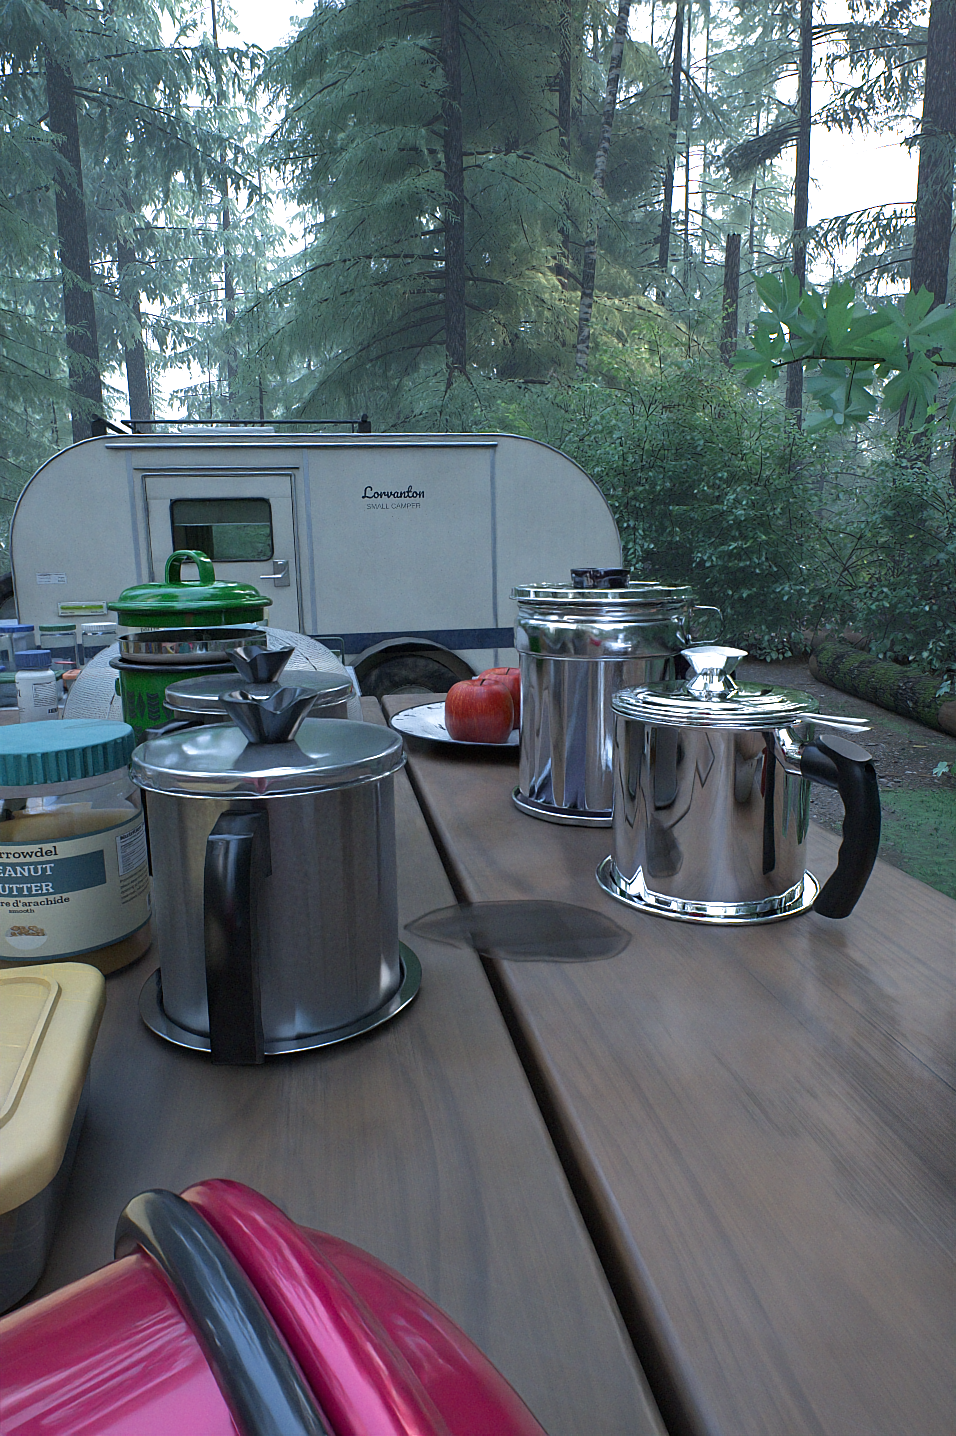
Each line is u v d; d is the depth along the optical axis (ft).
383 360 42.920
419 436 13.830
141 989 1.401
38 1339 0.304
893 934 1.621
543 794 2.314
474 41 41.239
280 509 13.678
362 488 13.832
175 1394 0.266
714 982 1.452
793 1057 1.239
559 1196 0.980
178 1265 0.297
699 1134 1.080
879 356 11.344
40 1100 0.871
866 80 37.456
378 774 1.264
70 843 1.404
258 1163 1.039
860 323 11.414
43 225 66.859
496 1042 1.285
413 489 13.963
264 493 13.595
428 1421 0.248
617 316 47.149
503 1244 0.914
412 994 1.375
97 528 13.302
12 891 1.393
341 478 13.752
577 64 51.288
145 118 66.148
